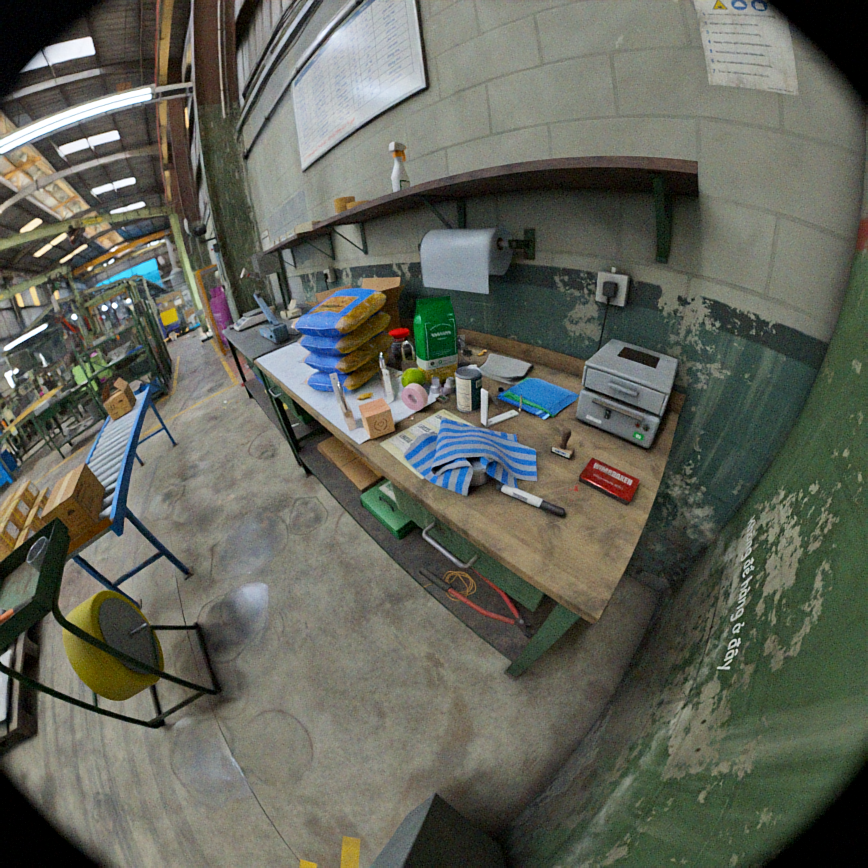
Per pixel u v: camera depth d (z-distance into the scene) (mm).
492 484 550
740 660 252
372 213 1012
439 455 570
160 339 5092
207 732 588
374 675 874
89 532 648
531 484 538
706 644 395
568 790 376
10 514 838
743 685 203
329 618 1072
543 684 786
